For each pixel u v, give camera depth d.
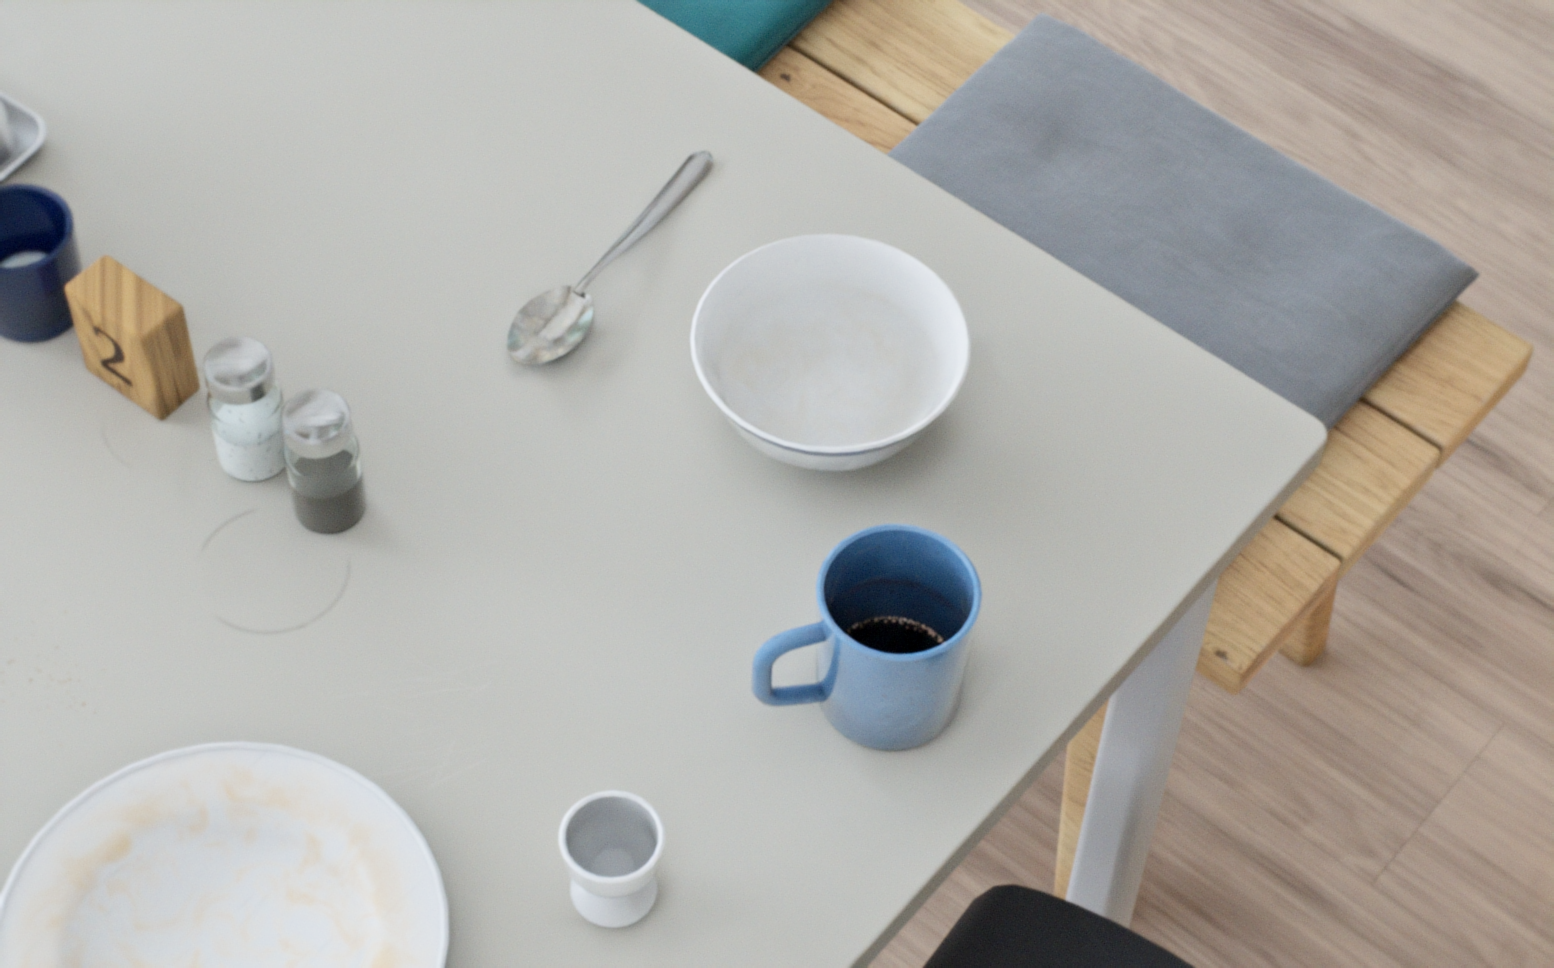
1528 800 2.429
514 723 1.580
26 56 1.846
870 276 1.700
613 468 1.676
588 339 1.729
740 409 1.676
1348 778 2.437
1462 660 2.505
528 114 1.828
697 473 1.676
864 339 1.711
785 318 1.710
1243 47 2.903
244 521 1.651
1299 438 1.699
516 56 1.855
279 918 1.505
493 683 1.594
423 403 1.700
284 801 1.531
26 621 1.610
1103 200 2.136
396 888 1.503
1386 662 2.502
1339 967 2.339
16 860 1.527
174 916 1.505
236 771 1.539
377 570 1.634
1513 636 2.519
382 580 1.630
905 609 1.595
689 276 1.757
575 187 1.795
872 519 1.660
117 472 1.668
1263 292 2.099
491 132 1.819
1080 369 1.724
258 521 1.651
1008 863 2.386
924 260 1.768
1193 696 2.479
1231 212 2.137
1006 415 1.704
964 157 2.159
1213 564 1.649
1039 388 1.715
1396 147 2.833
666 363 1.720
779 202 1.791
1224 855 2.394
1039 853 2.391
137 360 1.649
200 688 1.588
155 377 1.656
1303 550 2.019
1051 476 1.680
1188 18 2.924
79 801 1.525
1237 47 2.903
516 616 1.619
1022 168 2.153
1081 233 2.116
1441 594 2.542
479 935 1.509
